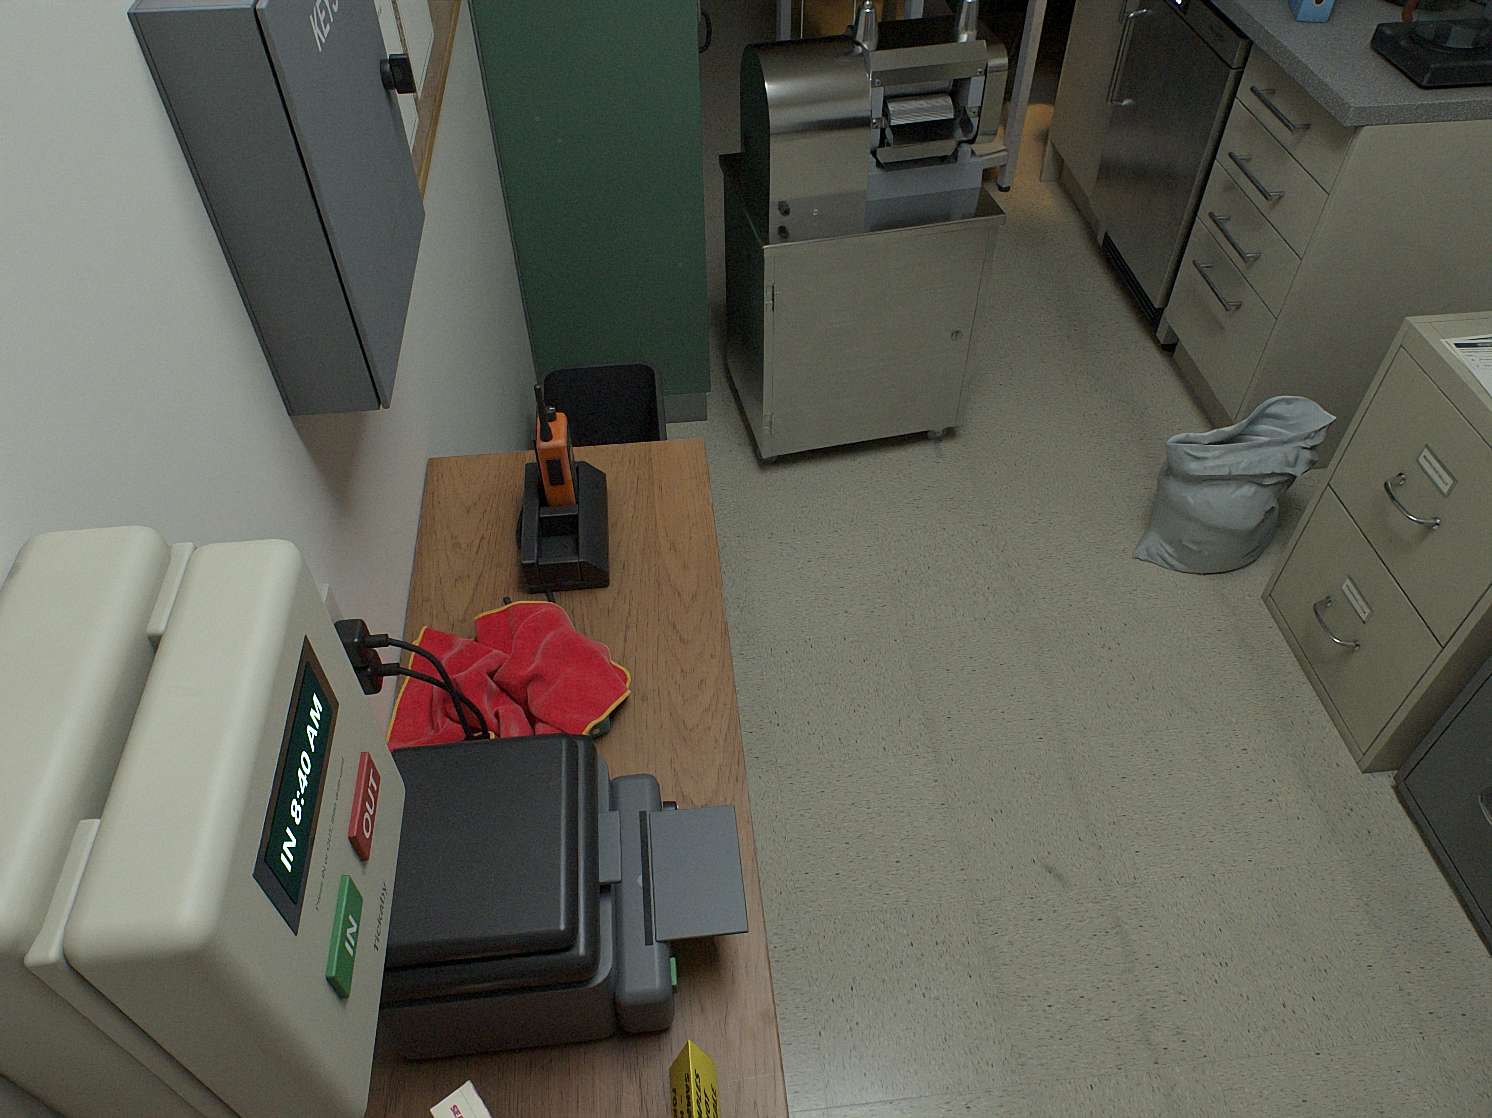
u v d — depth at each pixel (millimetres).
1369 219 2134
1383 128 1993
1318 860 1932
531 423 2445
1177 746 2097
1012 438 2722
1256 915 1863
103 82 592
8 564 472
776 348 2344
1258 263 2367
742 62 2188
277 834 441
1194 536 2300
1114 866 1926
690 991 878
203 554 489
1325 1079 1680
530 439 2402
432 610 1156
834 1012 1752
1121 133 2930
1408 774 1970
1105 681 2204
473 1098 765
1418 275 2247
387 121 922
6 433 478
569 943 746
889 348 2419
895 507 2553
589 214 2323
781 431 2519
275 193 714
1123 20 2914
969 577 2400
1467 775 1817
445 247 1568
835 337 2361
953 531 2498
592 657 1060
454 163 1703
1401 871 1918
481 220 1939
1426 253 2208
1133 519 2523
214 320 716
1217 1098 1662
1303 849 1947
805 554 2449
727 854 877
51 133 535
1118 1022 1740
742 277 2426
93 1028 409
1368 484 1965
